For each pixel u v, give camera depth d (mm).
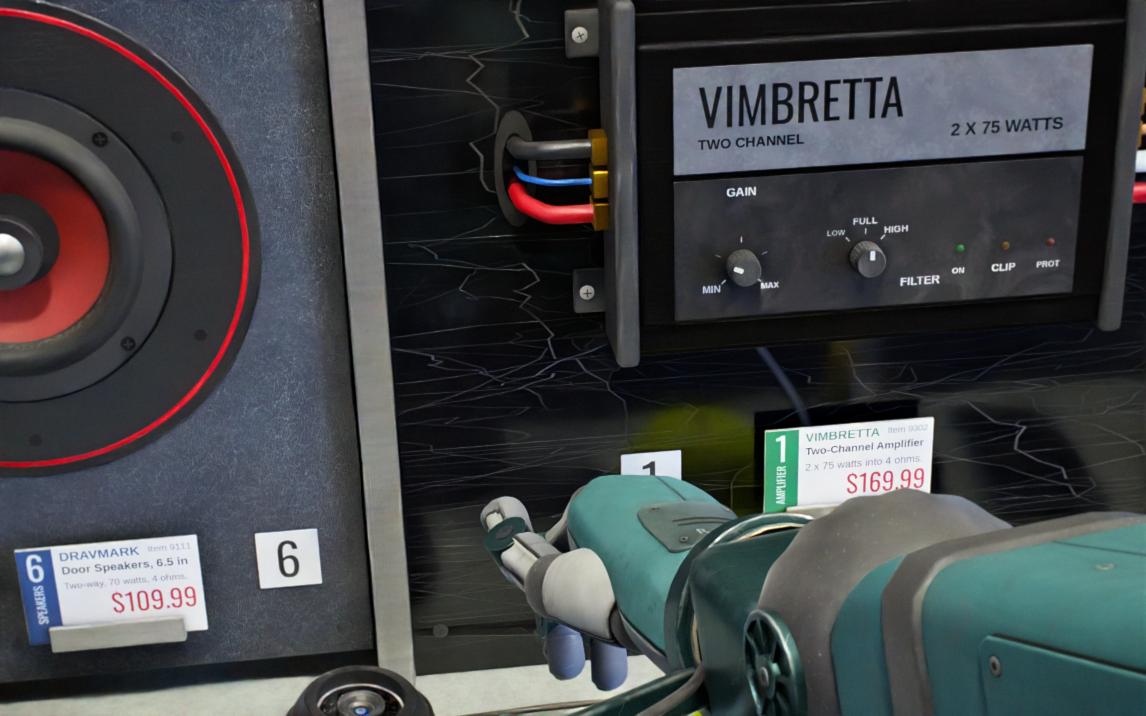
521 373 956
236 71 874
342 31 862
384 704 888
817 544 417
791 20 849
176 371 929
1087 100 878
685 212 874
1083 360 997
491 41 885
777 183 875
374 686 905
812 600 407
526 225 924
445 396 956
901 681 359
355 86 873
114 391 929
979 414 1002
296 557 980
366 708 891
